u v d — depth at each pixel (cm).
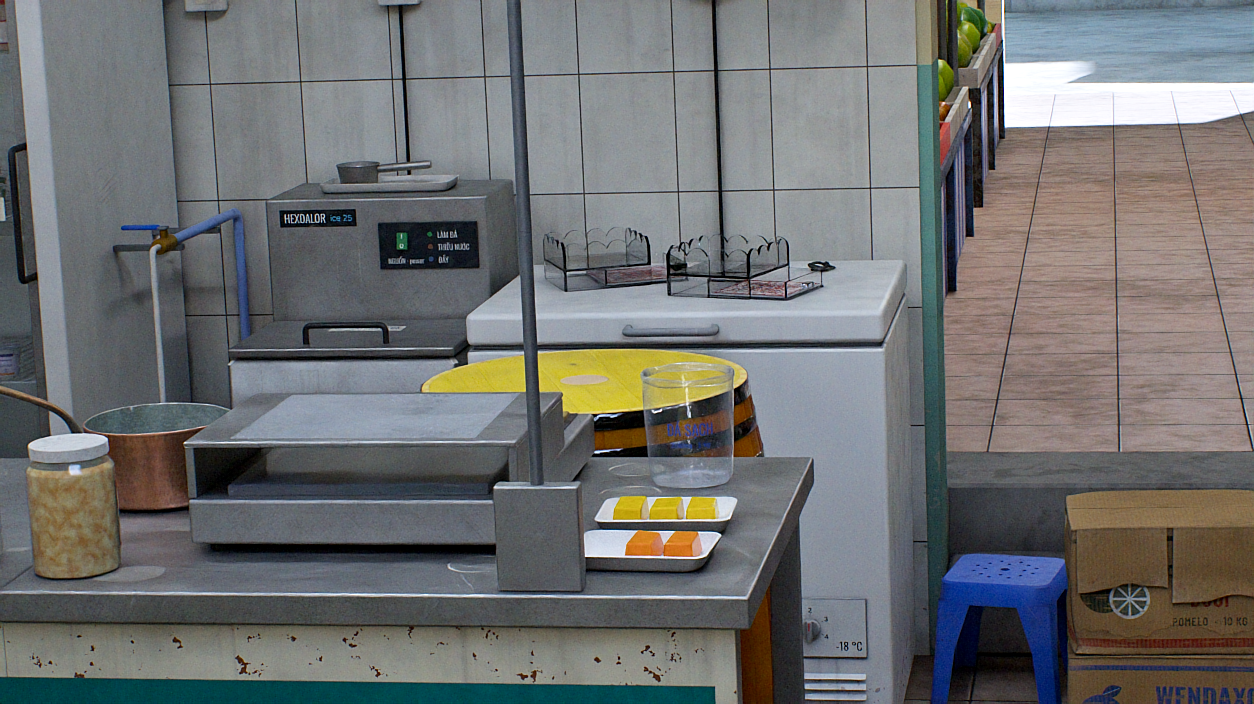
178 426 376.9
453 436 332.2
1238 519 490.5
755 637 414.1
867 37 555.5
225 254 587.9
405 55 572.8
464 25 569.4
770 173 564.2
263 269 587.1
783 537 341.4
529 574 314.4
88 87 533.7
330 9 573.7
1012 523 600.5
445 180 563.7
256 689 322.9
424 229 546.9
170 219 579.5
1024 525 600.1
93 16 536.7
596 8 564.0
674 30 562.0
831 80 558.4
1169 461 613.5
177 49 581.1
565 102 568.8
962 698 549.0
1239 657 489.7
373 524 333.4
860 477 500.6
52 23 515.8
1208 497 507.2
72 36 525.7
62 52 520.6
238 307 589.7
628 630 313.6
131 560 336.6
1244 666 489.9
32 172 516.2
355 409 350.6
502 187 559.2
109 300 543.9
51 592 324.0
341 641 320.0
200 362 593.5
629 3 562.6
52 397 524.0
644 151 567.9
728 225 567.7
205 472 340.5
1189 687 492.4
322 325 526.6
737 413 415.2
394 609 316.8
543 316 505.5
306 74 577.3
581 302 515.7
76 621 324.1
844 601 505.0
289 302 555.4
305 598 318.5
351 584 321.4
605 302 514.6
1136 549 489.0
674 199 568.7
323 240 551.7
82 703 327.2
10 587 326.5
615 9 563.3
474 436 331.7
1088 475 603.7
